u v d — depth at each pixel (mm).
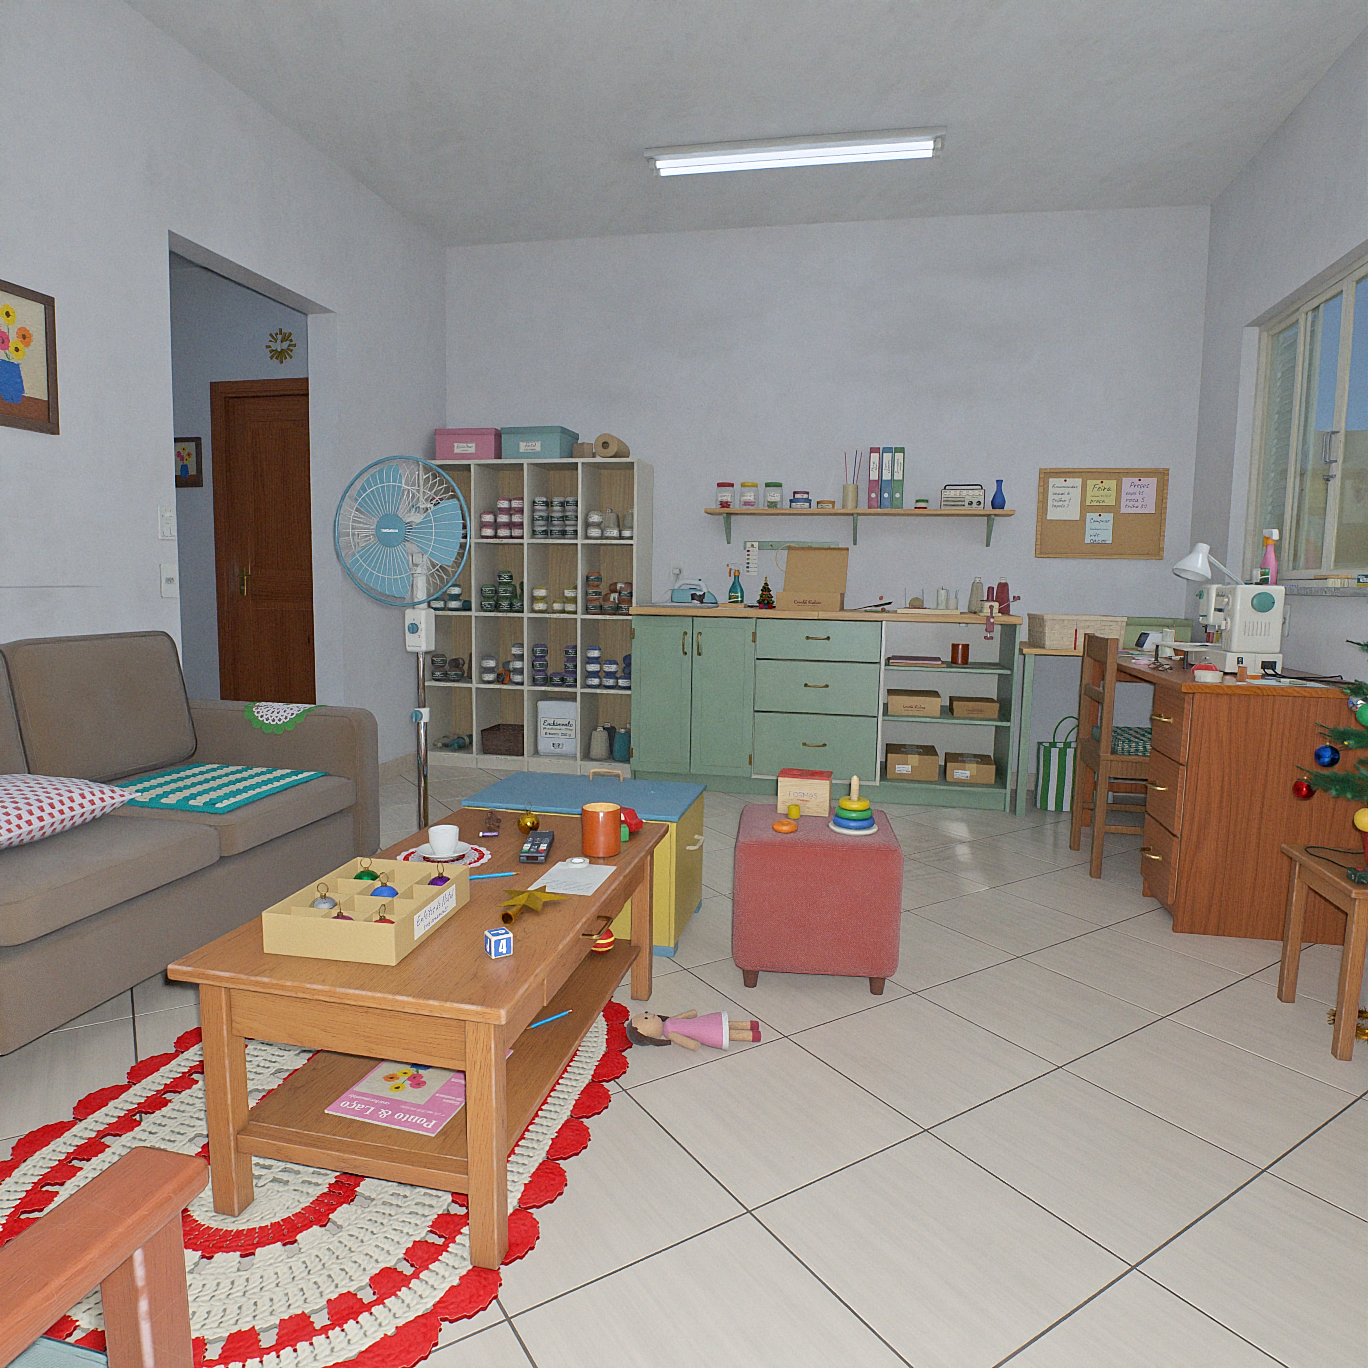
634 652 4365
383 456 4409
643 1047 1973
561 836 2058
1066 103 3301
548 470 4917
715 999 2210
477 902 1626
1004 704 4268
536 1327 1212
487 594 4760
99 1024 2003
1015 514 4460
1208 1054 1965
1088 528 4383
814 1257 1354
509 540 4679
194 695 5565
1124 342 4273
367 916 1414
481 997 1255
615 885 1742
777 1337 1203
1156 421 4281
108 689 2518
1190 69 3043
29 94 2468
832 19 2840
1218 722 2589
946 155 3746
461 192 4204
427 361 4790
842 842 2205
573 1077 1831
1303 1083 1845
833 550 4493
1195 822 2631
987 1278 1313
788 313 4583
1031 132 3527
